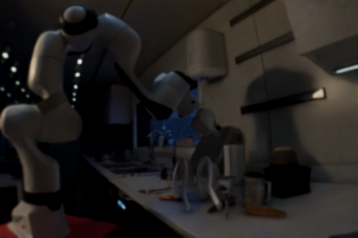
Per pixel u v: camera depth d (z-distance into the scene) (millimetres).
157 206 620
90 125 5864
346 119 629
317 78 749
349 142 611
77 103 4566
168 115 642
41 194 423
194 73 1252
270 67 979
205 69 1199
